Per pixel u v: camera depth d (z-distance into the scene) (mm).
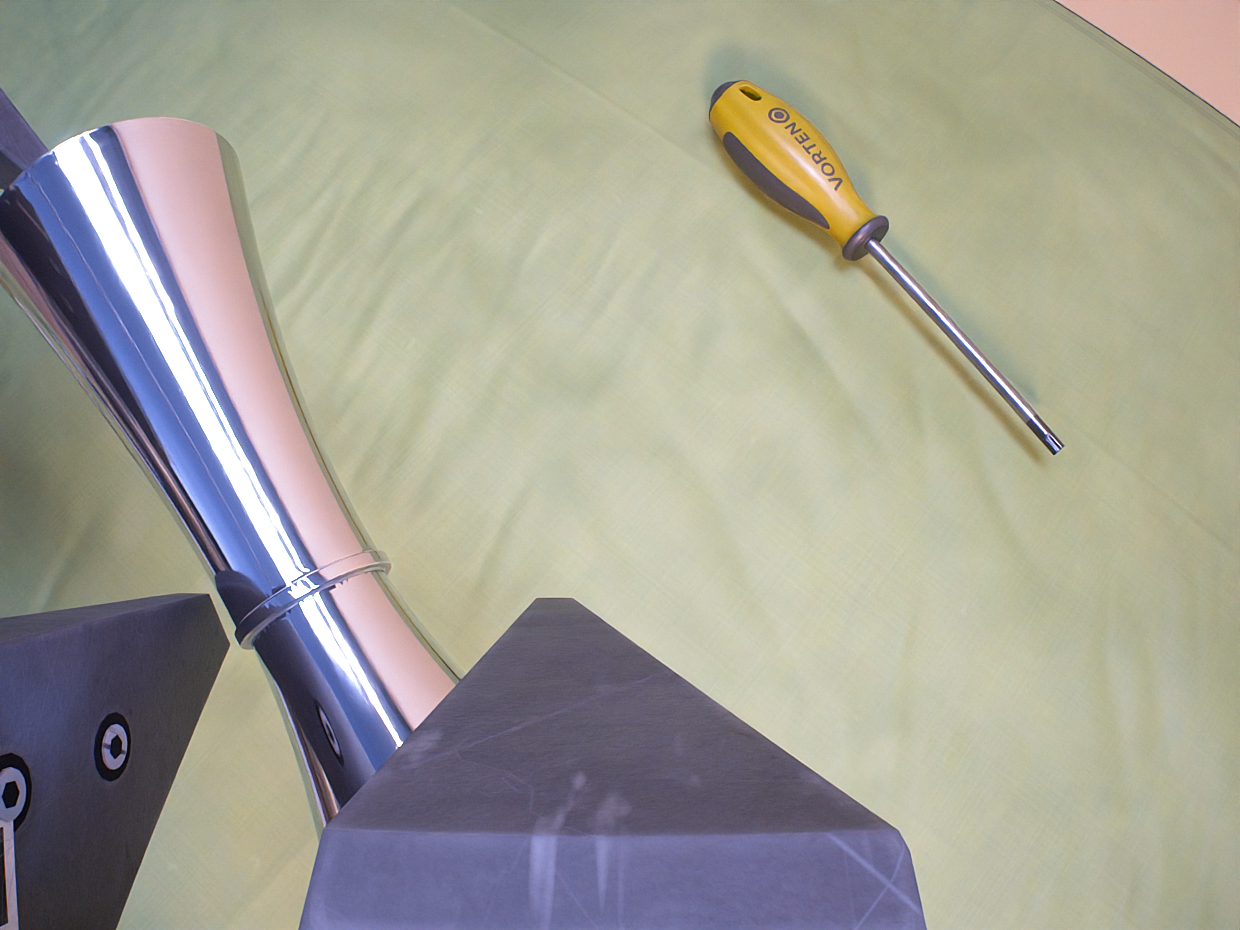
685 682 69
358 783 111
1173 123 457
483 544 355
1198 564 365
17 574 341
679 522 362
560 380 382
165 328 121
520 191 416
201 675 124
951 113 447
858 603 353
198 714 123
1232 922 311
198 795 316
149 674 110
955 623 352
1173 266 421
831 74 452
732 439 376
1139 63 473
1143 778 331
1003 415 385
